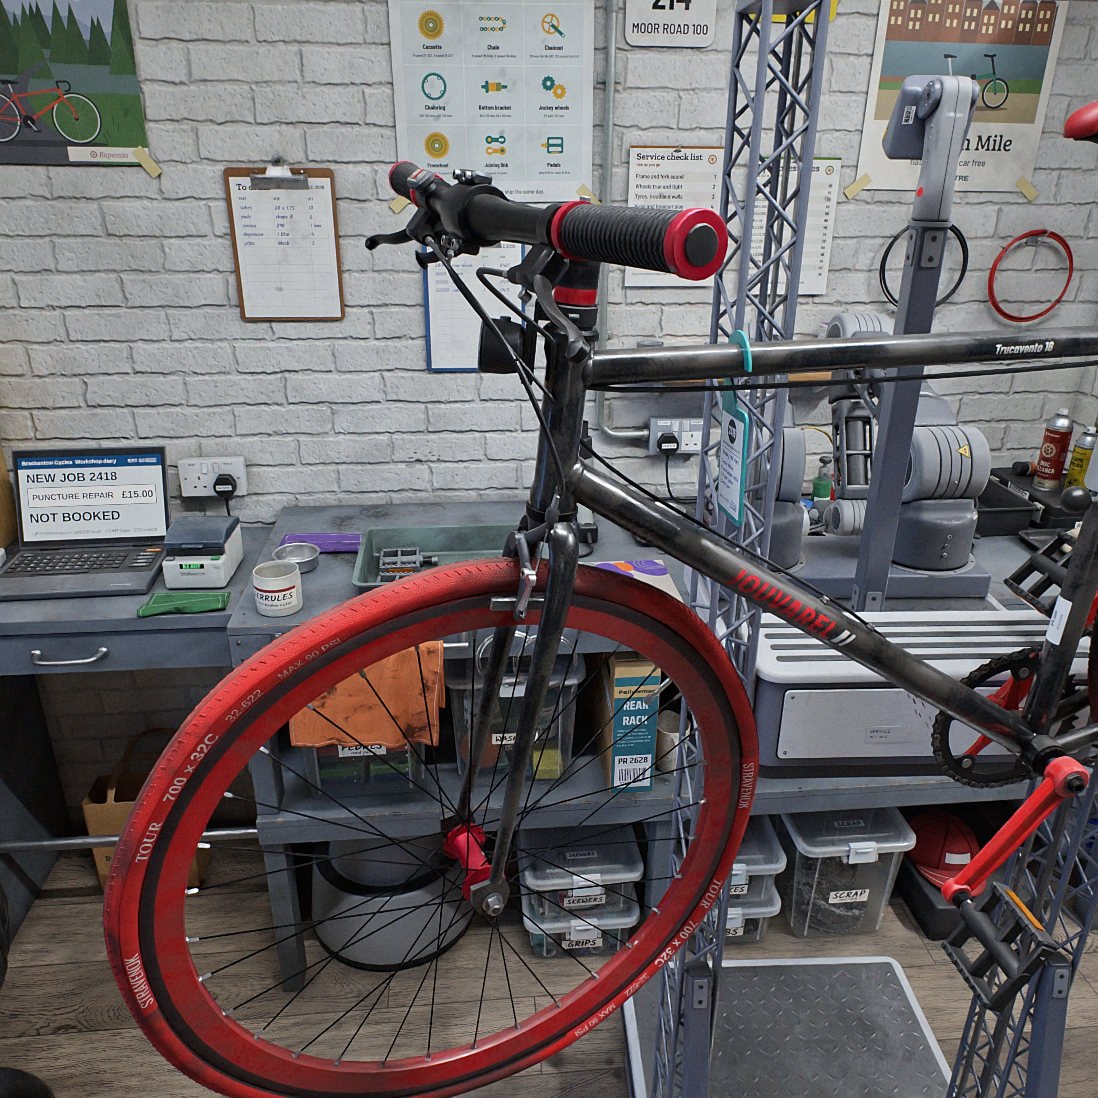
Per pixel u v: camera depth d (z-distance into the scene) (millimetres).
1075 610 938
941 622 1197
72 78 1837
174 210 1956
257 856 2460
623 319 2141
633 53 1924
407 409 2177
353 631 768
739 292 911
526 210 596
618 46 1916
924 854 2281
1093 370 2272
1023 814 962
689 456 2295
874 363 795
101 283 1999
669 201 2038
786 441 1335
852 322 1615
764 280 1016
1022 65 2006
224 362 2090
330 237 1999
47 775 2397
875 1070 1706
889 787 1982
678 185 2026
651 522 817
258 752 1808
